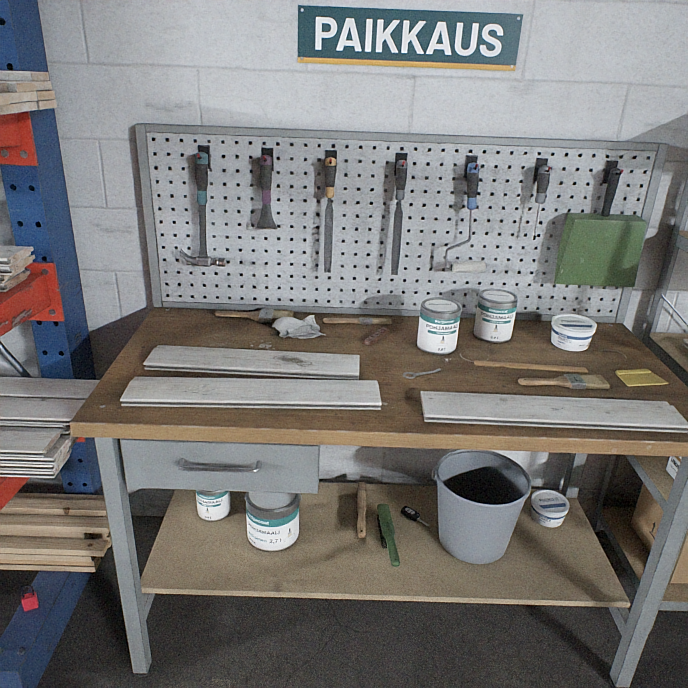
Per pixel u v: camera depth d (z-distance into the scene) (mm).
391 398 1499
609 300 1943
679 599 1940
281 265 1899
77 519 1976
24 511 1987
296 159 1762
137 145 1744
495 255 1882
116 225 1899
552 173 1775
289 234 1857
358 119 1762
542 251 1875
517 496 1963
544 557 1958
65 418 1666
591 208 1818
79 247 1930
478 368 1658
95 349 2084
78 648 1867
